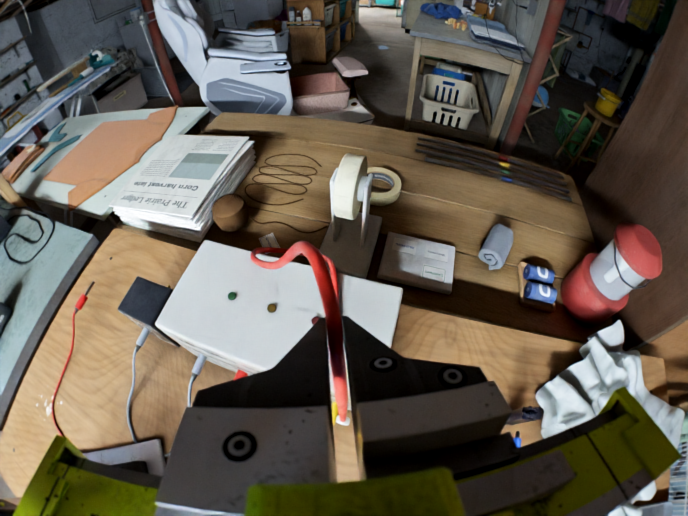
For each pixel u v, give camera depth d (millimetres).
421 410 64
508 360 379
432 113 2018
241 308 310
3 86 1662
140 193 605
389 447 60
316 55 3116
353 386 76
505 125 1794
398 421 62
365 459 62
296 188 702
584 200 729
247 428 61
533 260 575
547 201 684
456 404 64
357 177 424
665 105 360
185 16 1212
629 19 1220
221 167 640
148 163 675
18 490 218
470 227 628
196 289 323
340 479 301
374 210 656
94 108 2144
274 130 864
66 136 999
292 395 73
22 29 1571
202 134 879
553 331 480
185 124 894
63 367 360
